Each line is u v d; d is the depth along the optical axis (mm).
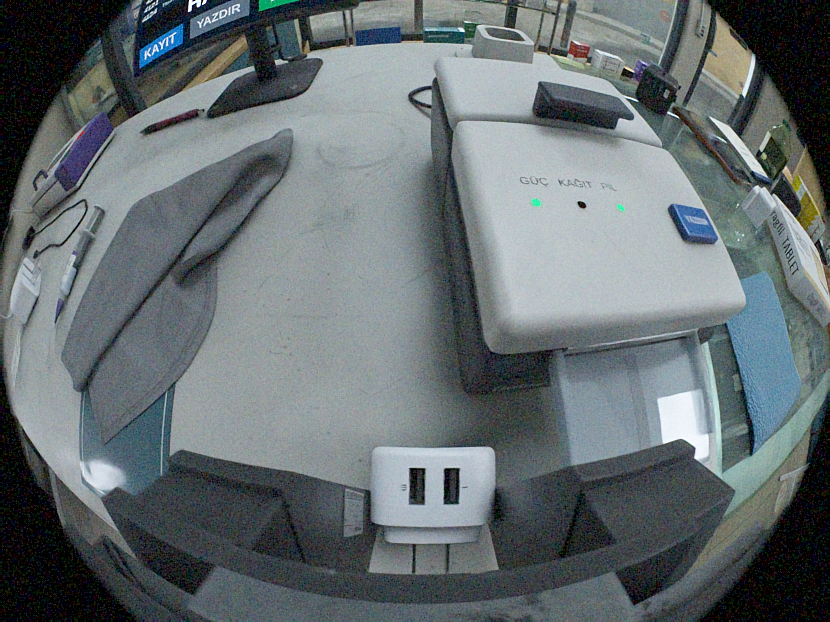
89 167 262
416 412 146
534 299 81
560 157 106
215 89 306
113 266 176
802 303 164
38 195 198
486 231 92
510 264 85
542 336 82
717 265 87
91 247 198
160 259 169
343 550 63
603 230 91
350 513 73
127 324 162
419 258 181
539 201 95
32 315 166
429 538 93
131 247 179
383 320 165
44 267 196
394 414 146
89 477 111
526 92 128
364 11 3142
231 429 140
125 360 151
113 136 309
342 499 69
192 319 156
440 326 164
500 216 92
